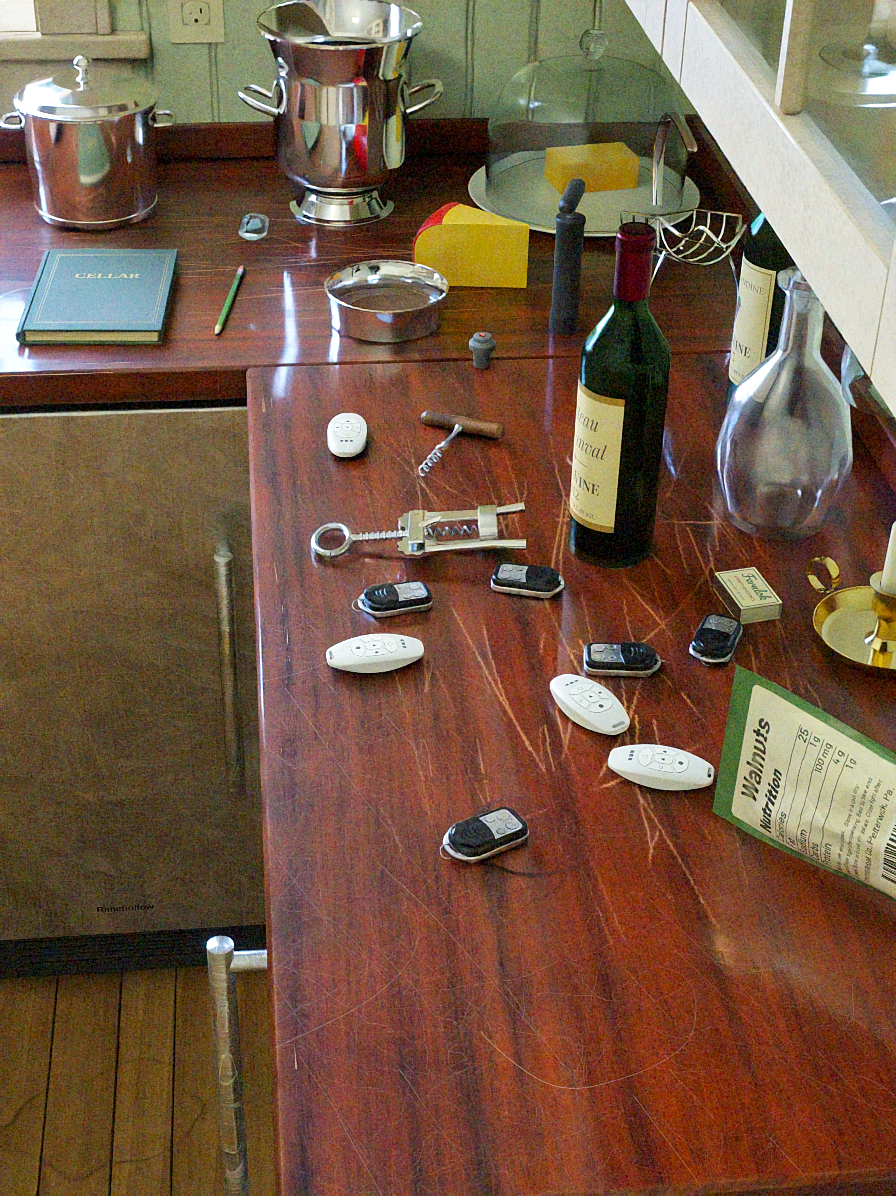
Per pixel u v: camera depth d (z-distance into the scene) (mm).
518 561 1587
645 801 1324
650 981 1176
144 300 1970
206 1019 2351
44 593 2028
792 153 924
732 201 2213
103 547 2003
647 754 1343
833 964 1192
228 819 2241
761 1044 1134
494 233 2021
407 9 2167
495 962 1187
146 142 2145
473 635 1493
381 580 1558
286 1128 1072
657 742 1382
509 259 2038
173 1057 2300
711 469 1728
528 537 1620
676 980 1177
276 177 2325
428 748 1370
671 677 1451
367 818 1302
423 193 2290
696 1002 1162
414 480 1699
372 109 2107
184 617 2066
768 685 1223
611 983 1174
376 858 1268
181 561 2024
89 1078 2266
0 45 2251
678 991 1169
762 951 1201
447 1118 1081
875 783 1181
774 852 1281
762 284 1716
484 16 2325
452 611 1521
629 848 1282
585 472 1538
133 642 2078
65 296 1975
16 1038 2318
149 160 2165
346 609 1521
